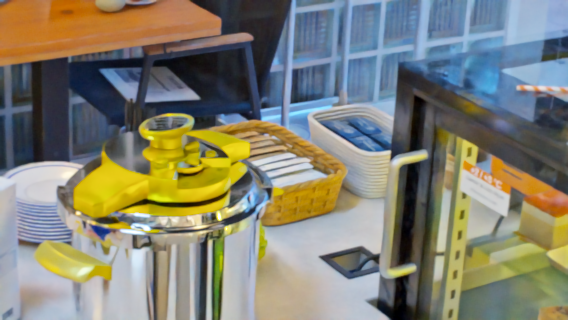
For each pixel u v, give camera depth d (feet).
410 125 5.334
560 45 5.681
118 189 4.741
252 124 7.060
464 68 5.320
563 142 4.630
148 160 4.947
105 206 4.716
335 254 6.148
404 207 5.485
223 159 5.007
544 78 17.728
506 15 16.374
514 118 4.824
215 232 4.781
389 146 6.812
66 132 11.952
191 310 4.897
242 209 4.919
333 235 6.353
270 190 5.175
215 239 4.793
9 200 5.204
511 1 16.309
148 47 11.361
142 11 11.306
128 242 4.706
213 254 4.846
